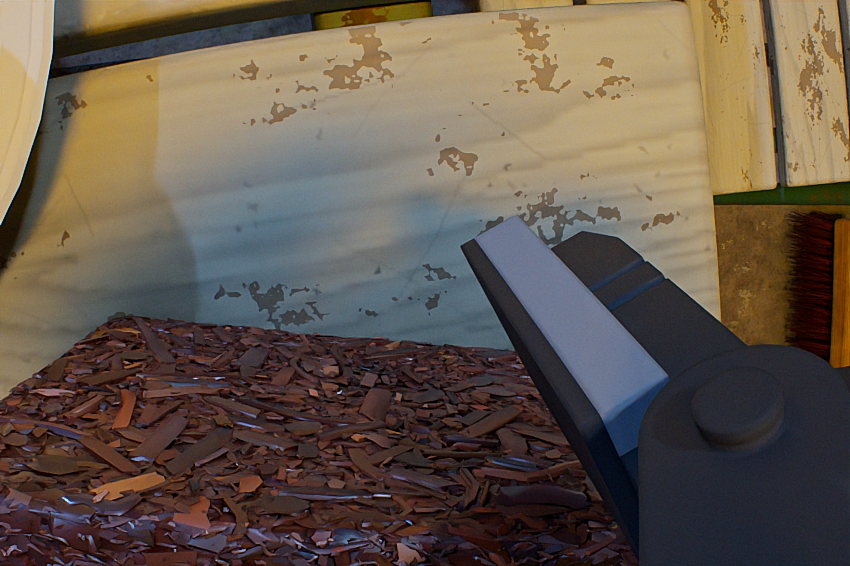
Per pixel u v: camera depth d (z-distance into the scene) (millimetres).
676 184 135
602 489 56
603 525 63
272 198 125
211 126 122
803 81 409
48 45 100
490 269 68
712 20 395
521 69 127
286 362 106
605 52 129
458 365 118
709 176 136
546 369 51
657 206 135
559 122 130
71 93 117
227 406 83
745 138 410
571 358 51
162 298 126
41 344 124
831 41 407
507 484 71
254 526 57
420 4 140
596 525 62
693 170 135
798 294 940
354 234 128
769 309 937
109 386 85
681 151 134
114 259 123
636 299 60
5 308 122
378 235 129
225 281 127
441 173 129
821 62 409
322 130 125
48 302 123
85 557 55
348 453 74
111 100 119
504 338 135
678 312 56
